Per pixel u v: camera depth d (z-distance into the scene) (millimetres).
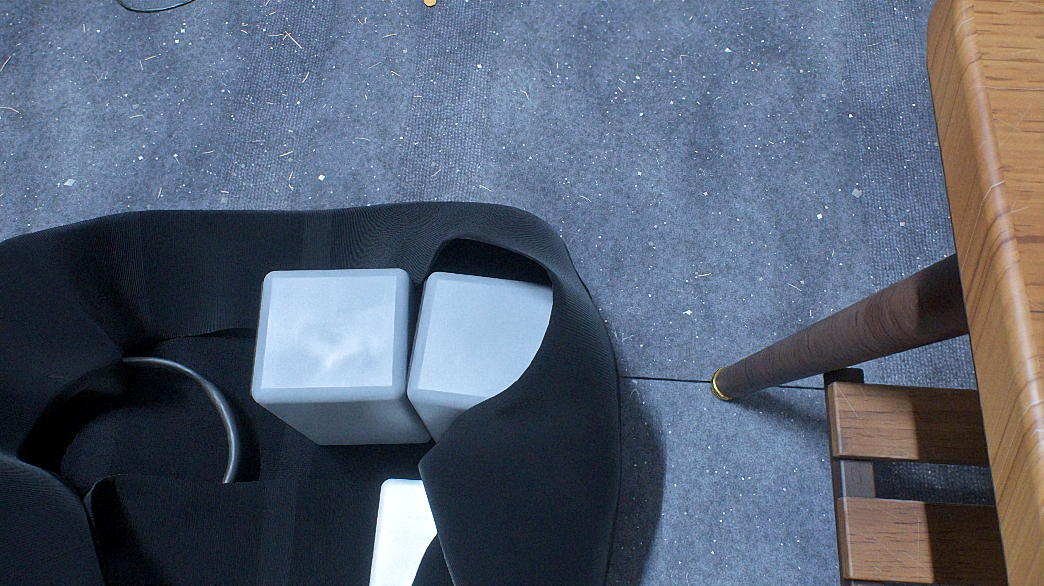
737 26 758
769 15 763
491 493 494
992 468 183
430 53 747
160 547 544
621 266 666
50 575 470
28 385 563
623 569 576
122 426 615
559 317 414
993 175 193
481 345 472
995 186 192
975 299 194
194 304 637
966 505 438
